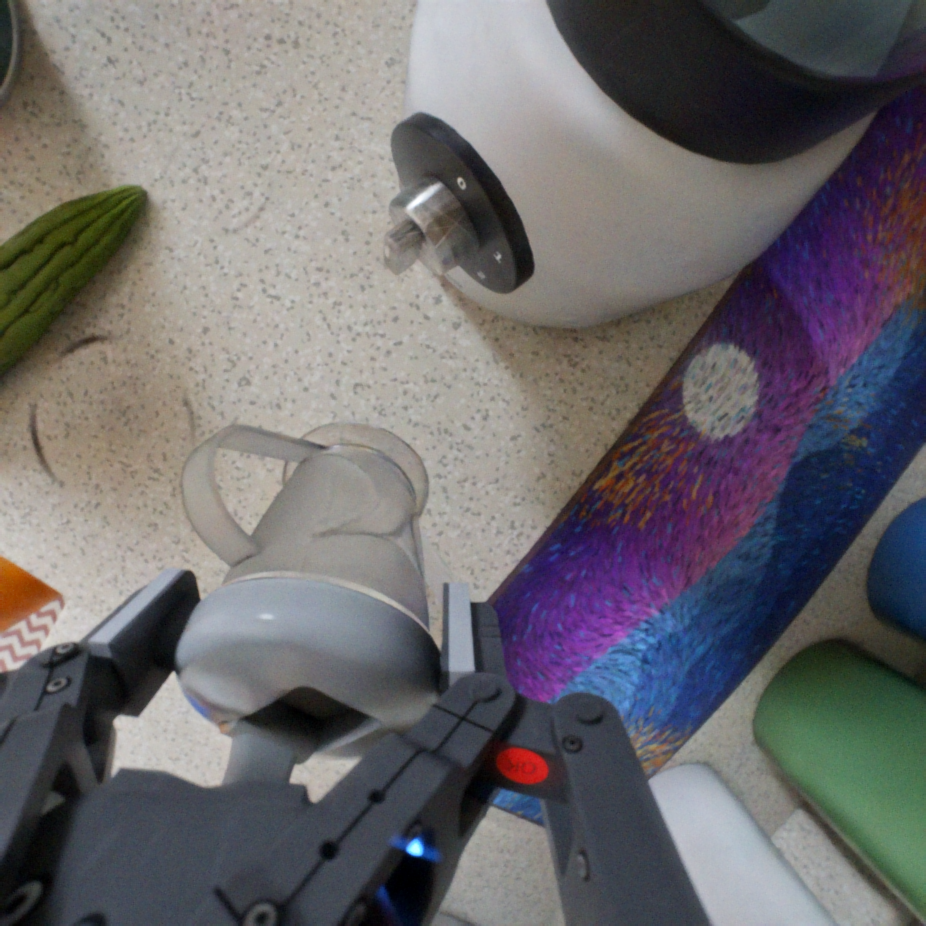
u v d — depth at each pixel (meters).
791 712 0.291
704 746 0.325
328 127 0.221
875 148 0.256
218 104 0.211
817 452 0.288
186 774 0.274
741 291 0.261
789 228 0.258
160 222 0.218
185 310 0.228
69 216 0.186
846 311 0.273
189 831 0.051
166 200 0.216
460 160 0.123
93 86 0.202
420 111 0.133
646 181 0.105
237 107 0.213
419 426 0.254
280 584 0.101
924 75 0.073
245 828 0.052
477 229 0.148
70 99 0.201
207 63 0.207
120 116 0.205
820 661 0.300
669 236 0.121
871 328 0.278
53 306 0.197
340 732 0.114
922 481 0.310
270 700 0.097
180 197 0.217
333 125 0.221
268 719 0.109
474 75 0.108
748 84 0.074
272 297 0.233
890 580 0.295
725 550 0.290
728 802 0.287
